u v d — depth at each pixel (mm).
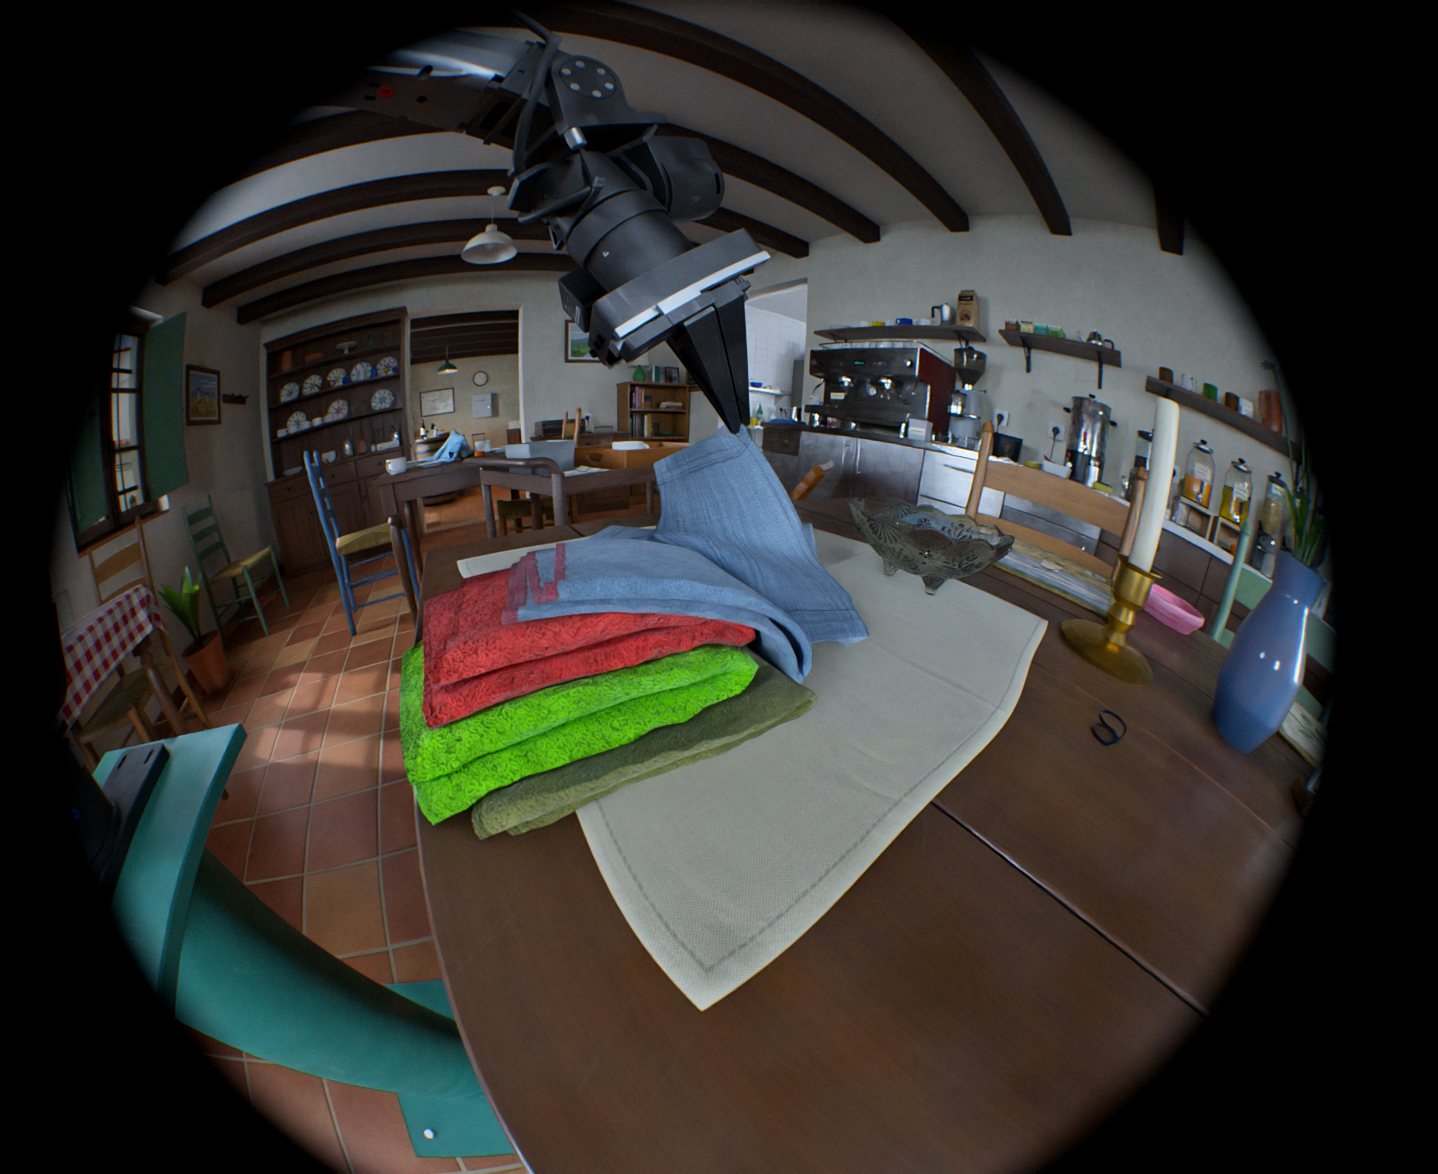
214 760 119
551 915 85
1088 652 197
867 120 629
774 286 2568
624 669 141
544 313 2989
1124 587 178
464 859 96
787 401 4922
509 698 124
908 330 1704
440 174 873
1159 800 88
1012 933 69
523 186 117
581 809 117
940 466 1504
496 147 821
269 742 923
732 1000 68
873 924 83
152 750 89
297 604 1943
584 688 128
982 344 1499
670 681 140
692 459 295
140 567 628
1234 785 68
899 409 1807
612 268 156
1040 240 868
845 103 558
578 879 96
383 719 1145
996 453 1510
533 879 94
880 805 118
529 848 103
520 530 2407
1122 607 185
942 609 259
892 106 490
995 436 1487
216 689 1051
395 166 663
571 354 3320
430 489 1476
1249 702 77
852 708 164
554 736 125
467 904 84
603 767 118
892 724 154
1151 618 276
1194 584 649
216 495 1358
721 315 169
